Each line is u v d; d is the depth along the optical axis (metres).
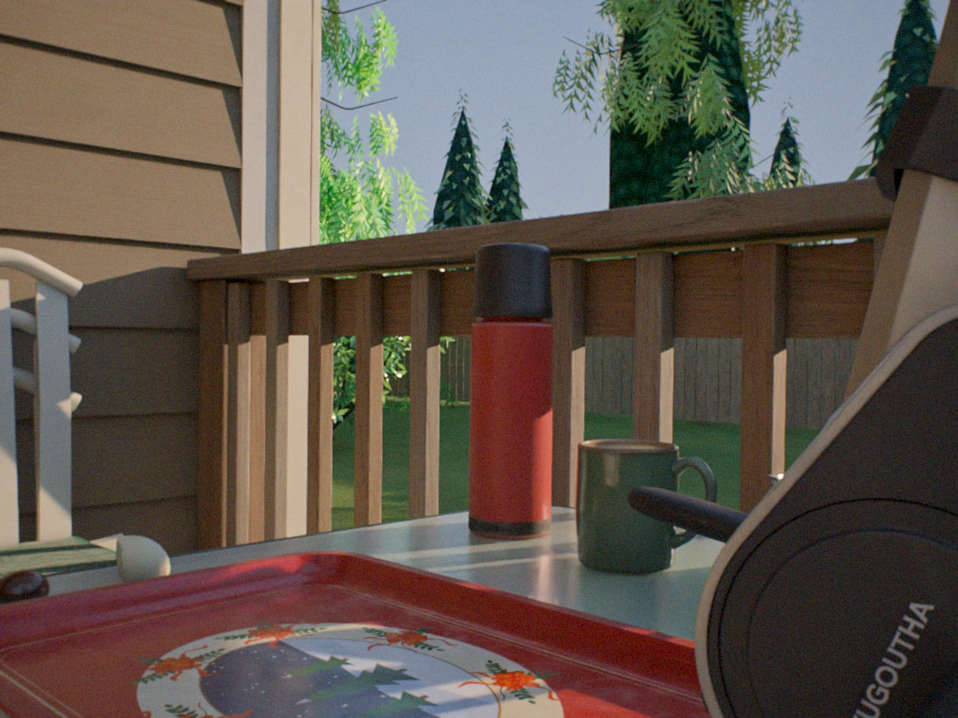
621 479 0.712
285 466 1.542
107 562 1.210
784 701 0.157
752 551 0.160
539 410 0.844
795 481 0.157
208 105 1.738
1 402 1.361
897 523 0.151
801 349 9.947
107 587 0.585
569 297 1.071
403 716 0.431
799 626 0.156
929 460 0.149
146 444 1.668
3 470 1.343
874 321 0.173
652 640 0.498
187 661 0.501
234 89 1.777
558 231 1.053
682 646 0.486
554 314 1.088
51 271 1.436
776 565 0.158
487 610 0.575
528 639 0.542
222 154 1.751
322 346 1.439
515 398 0.835
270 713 0.433
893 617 0.150
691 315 0.984
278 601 0.619
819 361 9.803
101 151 1.608
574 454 1.078
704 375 10.814
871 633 0.151
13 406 1.371
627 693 0.463
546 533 0.857
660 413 0.985
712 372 10.728
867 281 0.849
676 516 0.618
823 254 0.879
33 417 1.530
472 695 0.458
